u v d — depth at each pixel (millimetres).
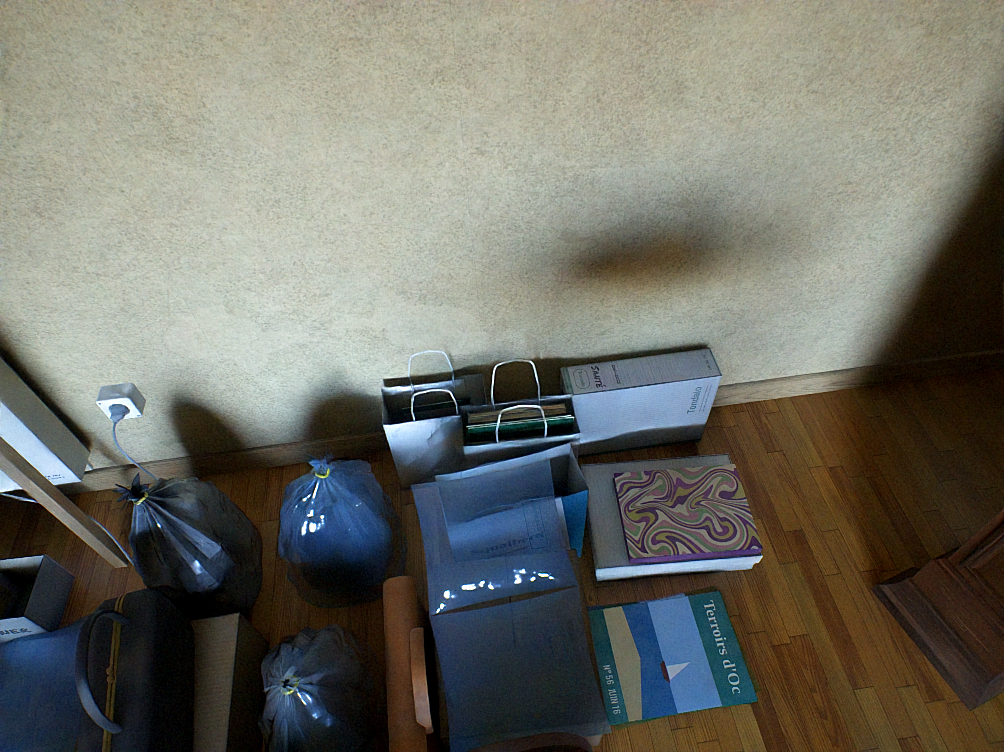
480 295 1316
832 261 1381
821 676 1299
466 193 1132
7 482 1401
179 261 1157
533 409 1373
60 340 1255
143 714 957
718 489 1453
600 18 942
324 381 1446
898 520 1499
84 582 1470
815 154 1171
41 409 1331
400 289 1275
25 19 845
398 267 1234
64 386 1348
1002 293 1539
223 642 1200
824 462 1599
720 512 1418
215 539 1259
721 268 1352
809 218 1282
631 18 948
